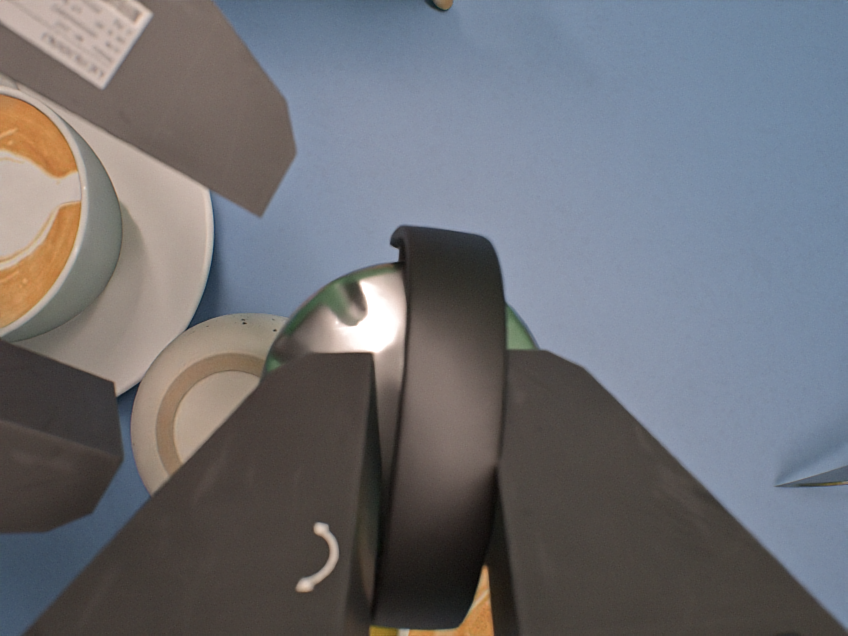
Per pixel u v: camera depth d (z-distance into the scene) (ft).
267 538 0.227
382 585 0.265
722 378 0.921
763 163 0.949
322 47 0.978
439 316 0.267
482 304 0.273
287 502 0.242
